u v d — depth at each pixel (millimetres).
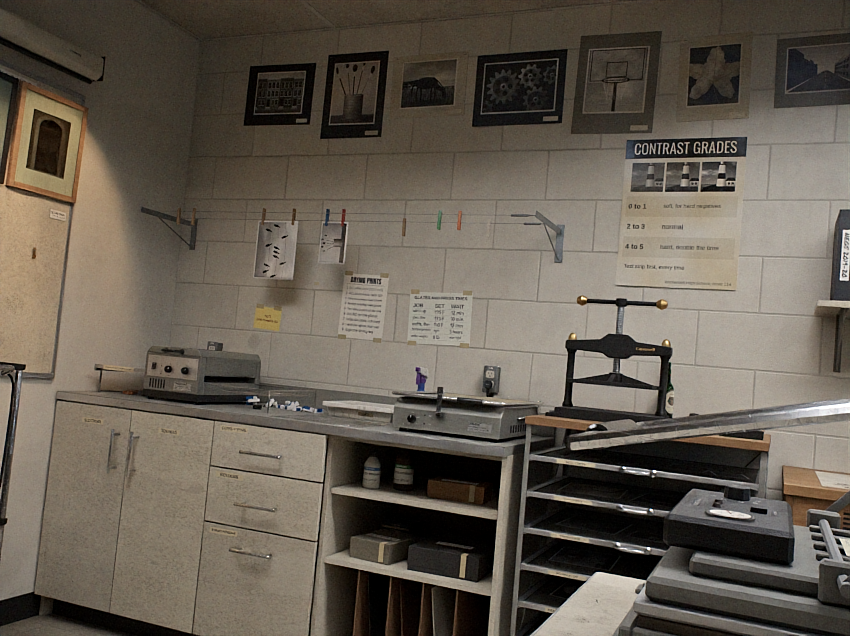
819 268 2883
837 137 2897
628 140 3173
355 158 3642
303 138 3756
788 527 957
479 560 2728
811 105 2936
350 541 2918
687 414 3012
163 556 3076
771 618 847
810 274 2893
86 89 3403
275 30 3818
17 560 3235
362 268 3583
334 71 3718
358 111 3651
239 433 2992
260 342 3755
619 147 3190
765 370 2923
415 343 3453
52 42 3098
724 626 856
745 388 2943
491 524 3250
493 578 2620
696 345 3019
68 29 3304
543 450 2843
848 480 2532
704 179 3052
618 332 2823
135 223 3699
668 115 3128
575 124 3258
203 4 3603
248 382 3565
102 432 3239
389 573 2781
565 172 3265
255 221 3821
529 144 3333
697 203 3055
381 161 3590
